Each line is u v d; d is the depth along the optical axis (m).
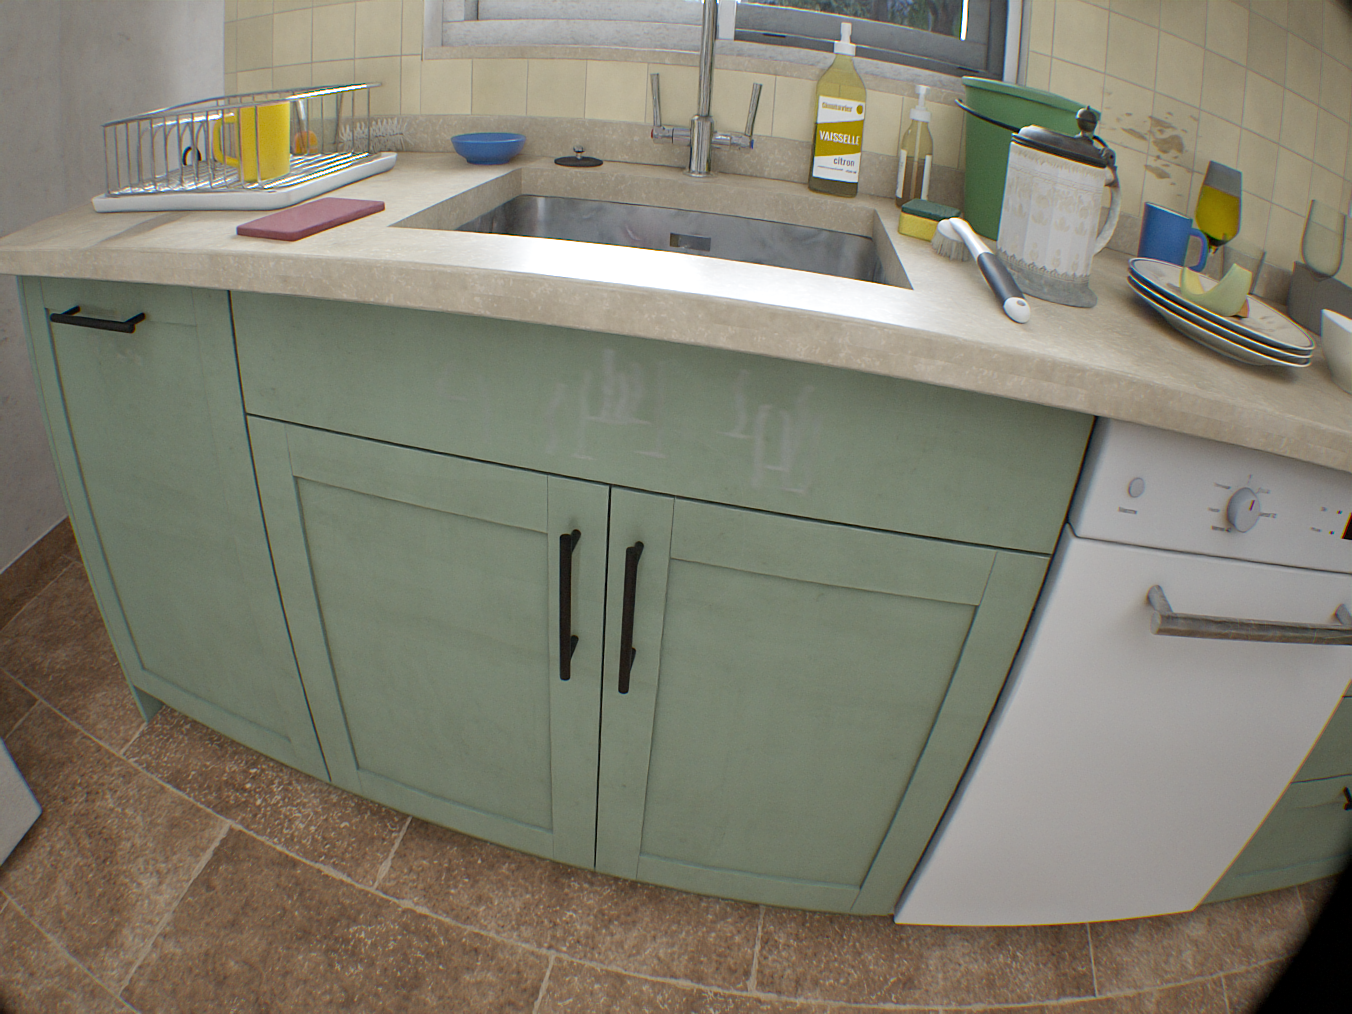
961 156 1.028
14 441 1.411
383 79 1.189
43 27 1.232
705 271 0.625
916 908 0.862
